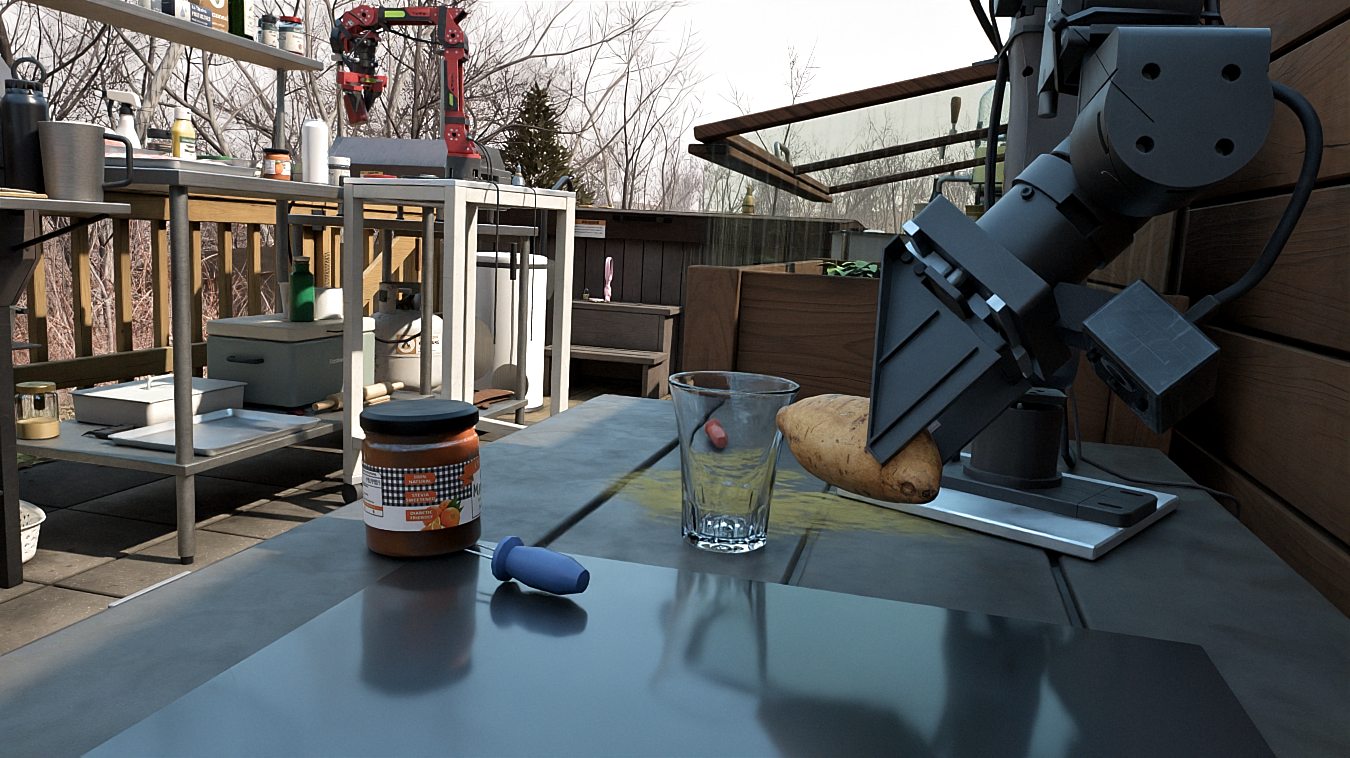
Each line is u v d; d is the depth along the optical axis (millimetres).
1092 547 584
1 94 1836
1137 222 445
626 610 468
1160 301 402
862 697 391
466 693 376
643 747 344
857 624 466
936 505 657
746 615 470
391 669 393
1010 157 669
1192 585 554
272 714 353
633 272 5035
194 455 2255
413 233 3963
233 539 2397
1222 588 552
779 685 397
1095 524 631
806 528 627
